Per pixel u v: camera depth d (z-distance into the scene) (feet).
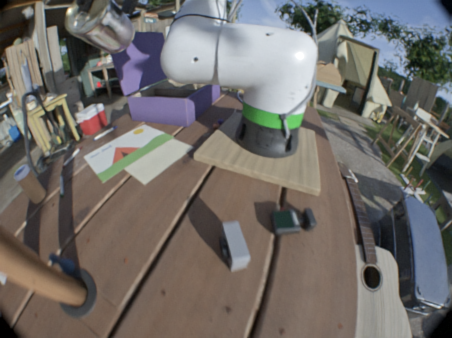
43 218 0.632
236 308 0.471
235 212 0.831
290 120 0.972
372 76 8.299
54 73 4.562
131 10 0.511
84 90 11.954
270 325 0.411
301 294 0.498
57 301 0.332
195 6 0.788
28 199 0.701
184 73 0.911
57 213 0.687
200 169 1.080
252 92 0.955
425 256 1.266
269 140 1.057
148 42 1.654
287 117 0.938
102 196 0.843
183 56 0.821
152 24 11.445
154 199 0.867
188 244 0.681
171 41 0.807
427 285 0.876
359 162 5.320
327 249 0.648
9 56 2.216
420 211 2.034
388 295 0.756
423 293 0.821
